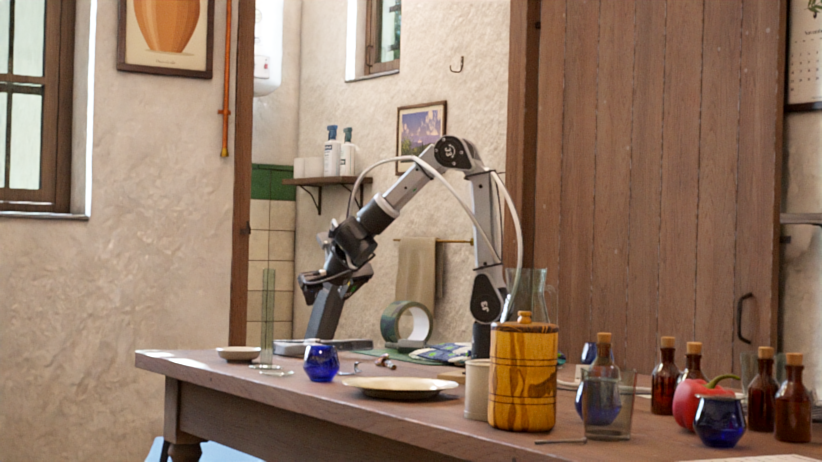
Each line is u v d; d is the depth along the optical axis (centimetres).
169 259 412.7
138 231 407.6
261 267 661.8
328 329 319.8
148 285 409.3
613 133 438.7
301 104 670.0
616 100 437.9
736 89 393.8
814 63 382.4
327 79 646.2
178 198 414.0
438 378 238.8
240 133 424.0
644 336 423.6
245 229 420.6
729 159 395.3
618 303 434.3
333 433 220.5
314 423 226.6
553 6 466.9
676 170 413.6
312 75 660.3
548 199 466.2
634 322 427.6
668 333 414.6
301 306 663.5
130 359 406.7
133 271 406.9
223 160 421.4
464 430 178.6
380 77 601.3
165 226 411.9
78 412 398.7
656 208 420.6
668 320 414.8
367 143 610.0
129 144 405.9
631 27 432.8
